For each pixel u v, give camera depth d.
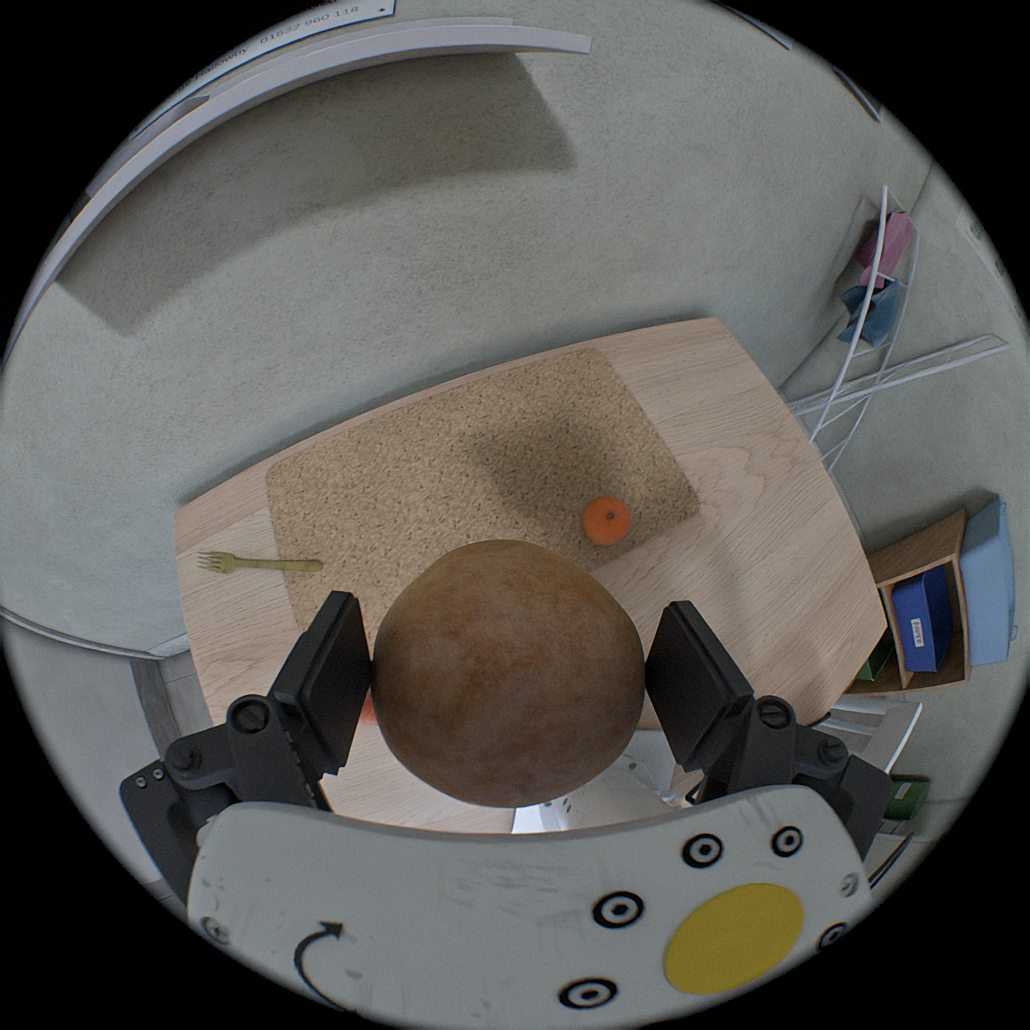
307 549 0.383
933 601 0.692
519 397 0.473
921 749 0.602
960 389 0.453
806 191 0.313
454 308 0.400
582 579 0.100
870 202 0.302
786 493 0.462
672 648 0.090
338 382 0.416
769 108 0.155
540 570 0.098
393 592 0.376
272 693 0.060
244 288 0.232
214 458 0.390
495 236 0.325
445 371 0.498
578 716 0.078
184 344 0.232
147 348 0.198
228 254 0.190
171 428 0.299
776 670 0.369
